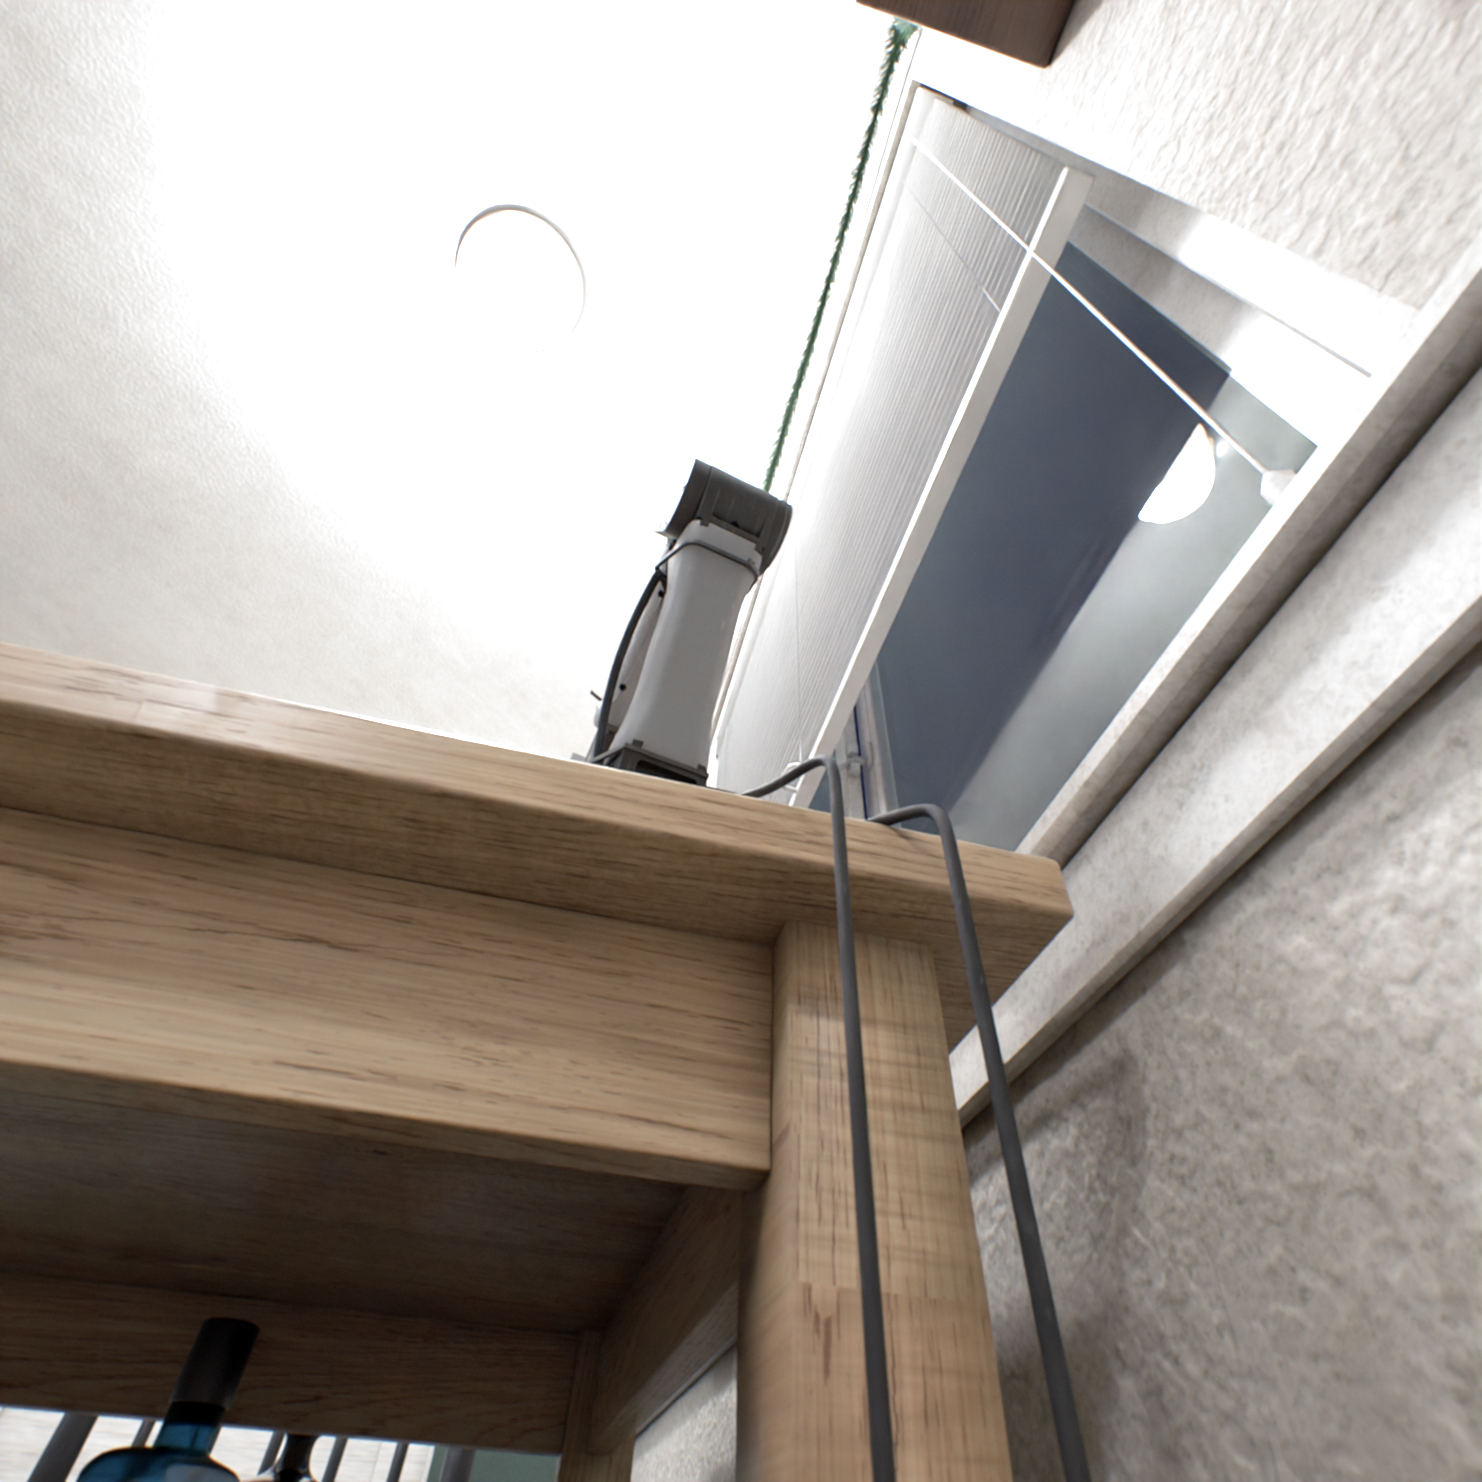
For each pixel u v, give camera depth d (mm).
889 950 315
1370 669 238
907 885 298
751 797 308
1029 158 771
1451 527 223
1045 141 917
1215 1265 260
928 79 1148
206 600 2608
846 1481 196
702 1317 391
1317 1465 216
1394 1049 219
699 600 568
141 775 274
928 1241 241
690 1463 828
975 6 636
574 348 2053
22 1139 495
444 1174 506
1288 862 266
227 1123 466
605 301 1978
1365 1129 222
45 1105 459
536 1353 743
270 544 2463
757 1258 258
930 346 959
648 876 300
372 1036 262
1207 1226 267
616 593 2530
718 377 2086
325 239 1912
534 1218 553
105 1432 1623
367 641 2692
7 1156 514
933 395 920
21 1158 516
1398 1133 213
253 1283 689
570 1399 722
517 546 2434
